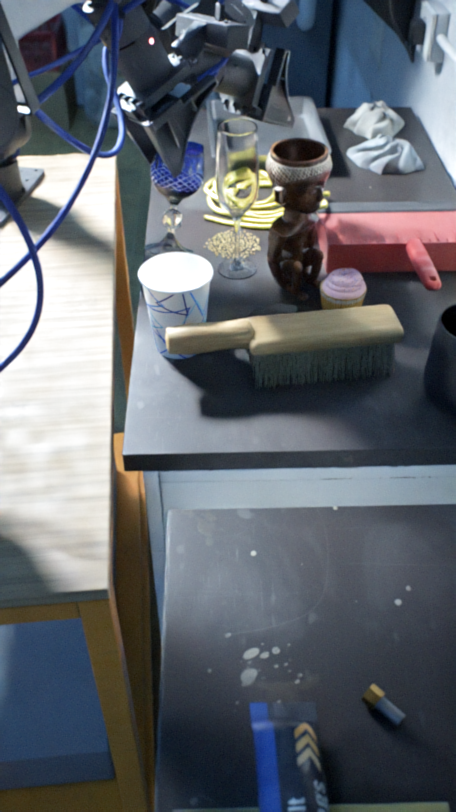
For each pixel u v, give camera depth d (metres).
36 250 0.733
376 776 0.605
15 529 0.787
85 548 0.768
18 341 1.023
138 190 3.214
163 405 0.933
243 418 0.915
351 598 0.727
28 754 1.221
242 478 0.900
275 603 0.724
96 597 0.738
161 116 0.898
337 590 0.734
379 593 0.731
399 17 1.665
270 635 0.699
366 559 0.760
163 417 0.917
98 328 1.043
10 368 0.981
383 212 1.276
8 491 0.825
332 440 0.885
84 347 1.012
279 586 0.738
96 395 0.940
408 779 0.603
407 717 0.641
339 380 0.964
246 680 0.667
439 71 1.479
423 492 0.921
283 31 2.608
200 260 0.975
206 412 0.923
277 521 0.797
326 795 0.557
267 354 0.924
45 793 1.274
